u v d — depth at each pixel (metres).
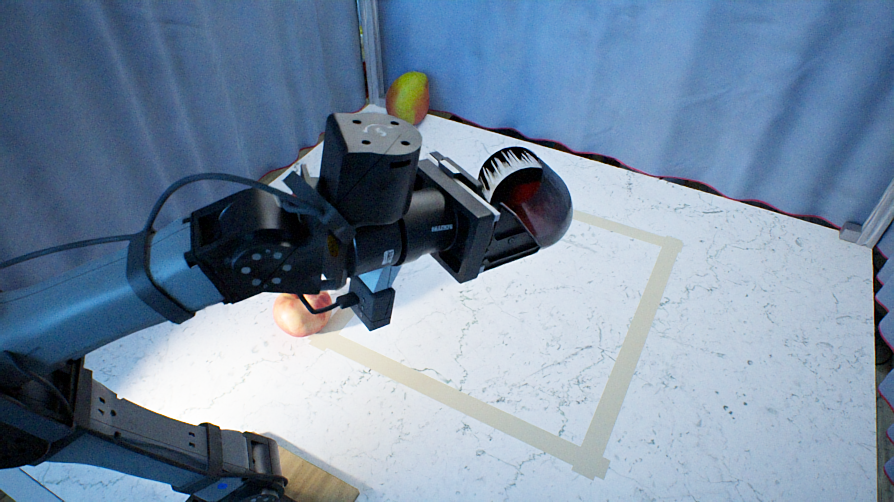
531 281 1.036
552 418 0.835
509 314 0.979
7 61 0.722
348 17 1.302
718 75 1.091
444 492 0.755
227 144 1.101
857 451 0.798
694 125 1.172
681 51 1.082
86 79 0.834
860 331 0.955
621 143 1.282
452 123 1.428
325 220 0.387
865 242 1.108
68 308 0.390
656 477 0.771
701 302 1.001
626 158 1.288
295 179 0.424
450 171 0.508
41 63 0.757
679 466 0.782
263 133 1.206
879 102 0.990
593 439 0.811
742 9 1.003
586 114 1.265
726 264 1.070
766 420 0.834
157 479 0.547
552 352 0.921
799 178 1.124
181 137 1.007
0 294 0.411
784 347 0.931
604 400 0.857
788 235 1.131
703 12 1.022
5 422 0.409
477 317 0.974
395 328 0.955
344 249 0.435
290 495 0.740
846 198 1.112
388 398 0.858
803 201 1.149
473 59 1.318
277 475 0.619
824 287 1.029
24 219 0.813
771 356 0.917
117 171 0.931
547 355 0.917
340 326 0.957
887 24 0.906
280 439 0.808
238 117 1.130
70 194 0.857
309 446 0.801
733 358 0.914
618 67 1.179
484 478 0.769
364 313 0.511
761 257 1.085
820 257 1.086
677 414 0.841
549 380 0.883
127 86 0.889
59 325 0.392
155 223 1.038
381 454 0.793
